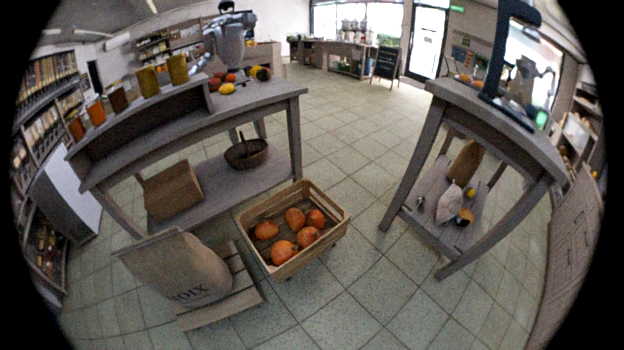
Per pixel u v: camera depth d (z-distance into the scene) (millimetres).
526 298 358
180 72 471
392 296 737
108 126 342
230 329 612
